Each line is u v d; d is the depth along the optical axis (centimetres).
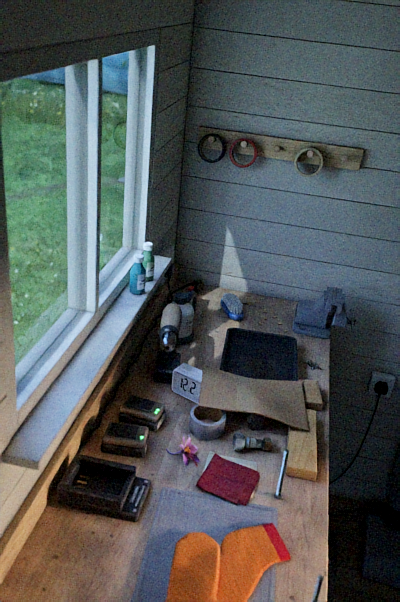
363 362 234.2
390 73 188.3
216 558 119.8
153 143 171.7
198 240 225.7
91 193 132.2
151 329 197.3
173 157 198.3
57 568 116.5
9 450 107.7
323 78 192.8
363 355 232.8
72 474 131.9
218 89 200.6
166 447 149.0
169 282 219.3
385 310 222.9
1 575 111.9
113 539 123.6
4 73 85.5
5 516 113.7
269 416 153.8
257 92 198.6
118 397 164.6
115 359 168.3
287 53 191.7
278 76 195.2
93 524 126.4
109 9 119.6
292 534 129.4
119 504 126.2
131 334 181.0
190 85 201.9
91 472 136.2
